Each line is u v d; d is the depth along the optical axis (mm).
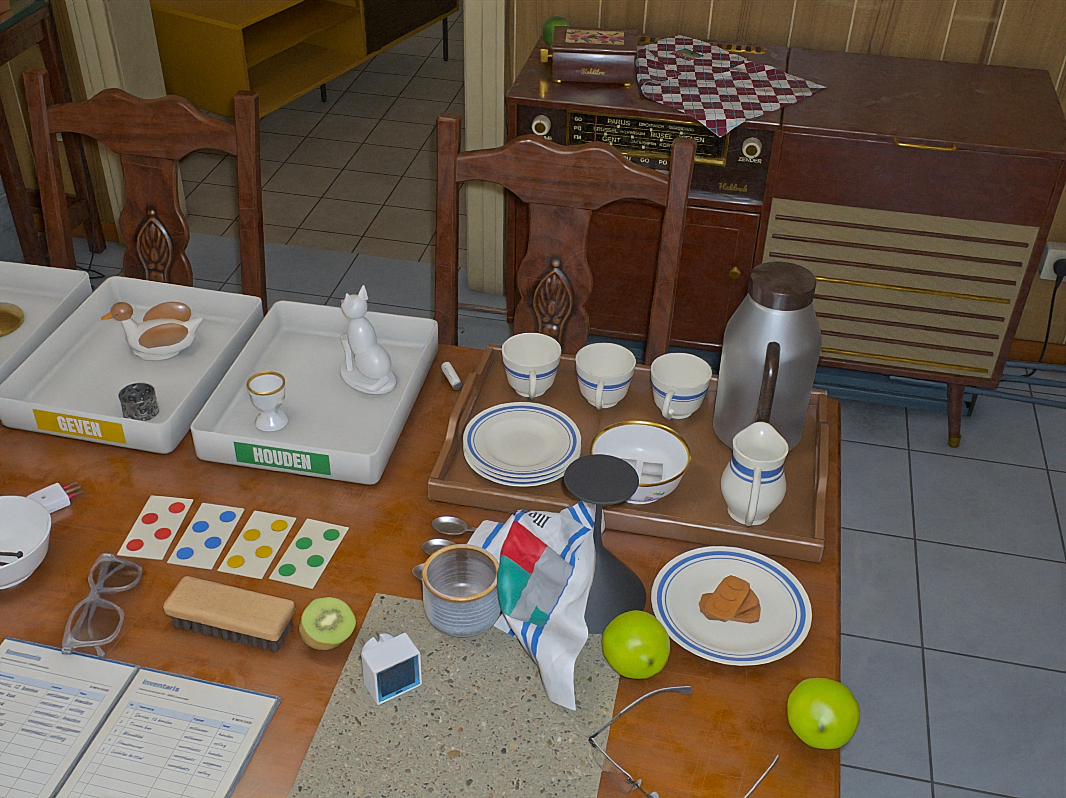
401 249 3395
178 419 1455
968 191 2315
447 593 1260
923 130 2292
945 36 2577
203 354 1622
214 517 1367
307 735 1130
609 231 2536
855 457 2686
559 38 2433
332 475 1415
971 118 2340
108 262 3307
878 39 2610
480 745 1123
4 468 1430
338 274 3279
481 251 3144
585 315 1915
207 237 3429
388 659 1140
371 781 1090
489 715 1151
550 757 1114
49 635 1223
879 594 2348
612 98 2391
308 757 1109
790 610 1250
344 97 4248
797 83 2463
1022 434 2764
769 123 2312
